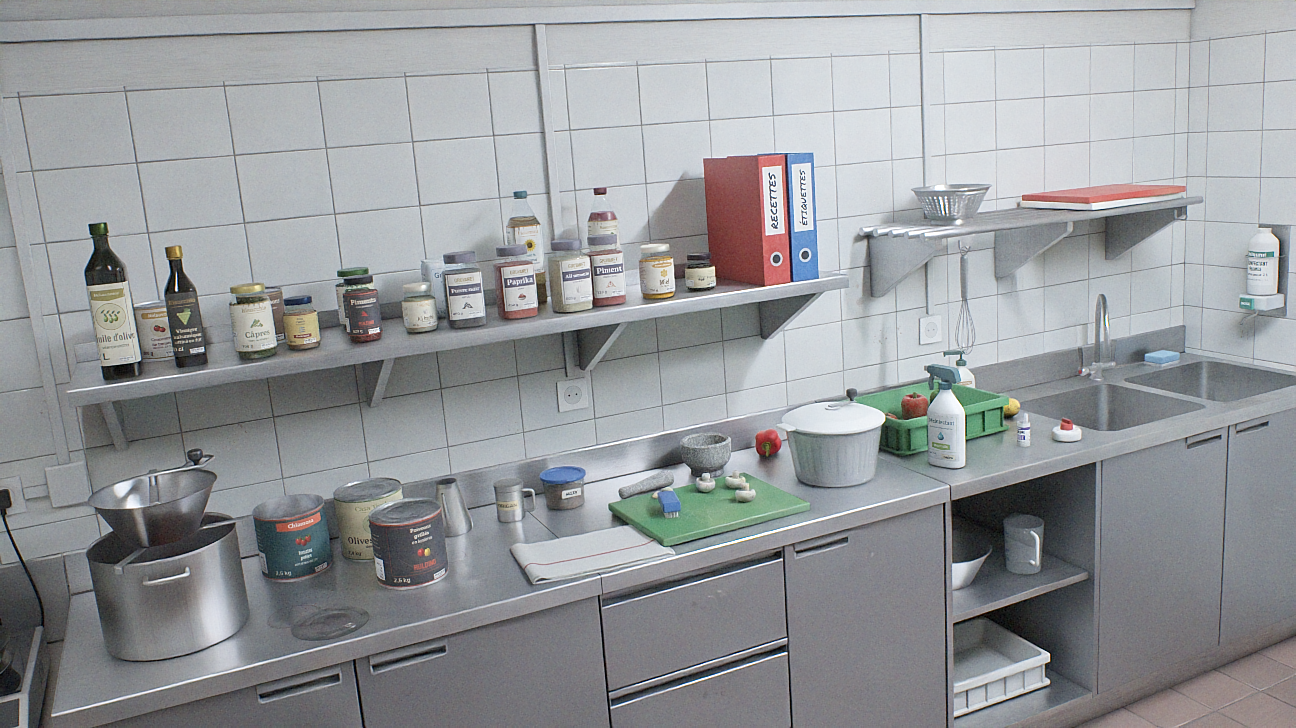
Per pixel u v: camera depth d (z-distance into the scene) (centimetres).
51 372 227.6
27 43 217.5
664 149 283.1
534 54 264.0
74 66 221.8
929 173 320.3
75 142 224.1
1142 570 304.9
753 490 257.4
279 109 240.5
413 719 215.3
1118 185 342.1
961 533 306.1
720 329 299.0
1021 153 336.6
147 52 227.3
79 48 221.7
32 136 220.5
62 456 231.0
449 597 220.9
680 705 242.8
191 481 218.7
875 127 311.1
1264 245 339.1
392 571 225.7
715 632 243.9
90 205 227.1
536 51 263.5
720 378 301.5
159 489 218.2
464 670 218.4
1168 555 308.8
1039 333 351.9
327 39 242.6
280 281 246.4
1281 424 322.5
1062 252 350.7
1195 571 315.4
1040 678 308.3
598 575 226.5
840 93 304.1
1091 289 359.0
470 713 220.5
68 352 229.6
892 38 308.8
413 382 263.7
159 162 231.7
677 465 296.8
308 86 242.4
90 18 221.7
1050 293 351.2
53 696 211.1
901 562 264.8
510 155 265.3
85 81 223.1
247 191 240.3
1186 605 316.1
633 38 274.5
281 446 252.2
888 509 257.5
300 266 247.8
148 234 233.1
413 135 254.3
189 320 213.3
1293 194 336.6
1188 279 376.6
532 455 280.4
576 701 230.9
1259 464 320.8
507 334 236.3
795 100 298.1
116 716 188.3
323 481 257.8
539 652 225.2
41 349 226.1
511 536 252.6
